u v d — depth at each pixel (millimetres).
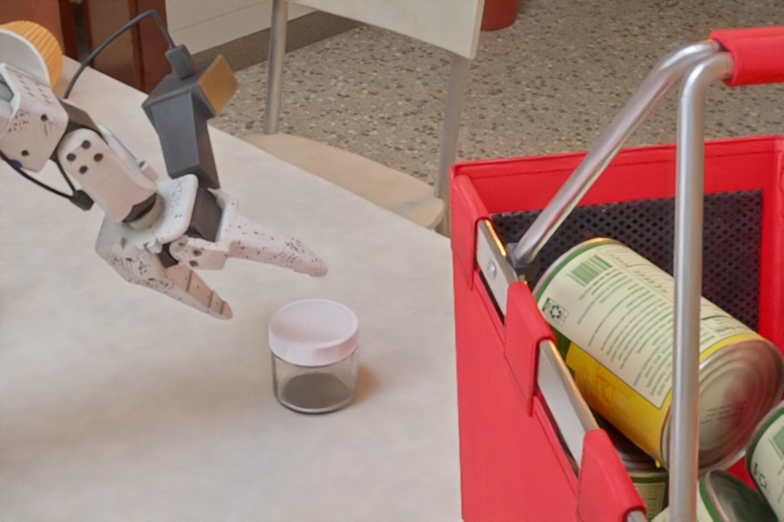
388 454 794
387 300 939
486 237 610
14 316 918
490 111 3002
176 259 744
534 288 639
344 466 784
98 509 751
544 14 3526
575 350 616
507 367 586
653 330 589
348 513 750
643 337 589
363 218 1039
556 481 533
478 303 637
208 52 3092
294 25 3266
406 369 868
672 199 698
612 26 3455
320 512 750
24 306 929
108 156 684
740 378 591
